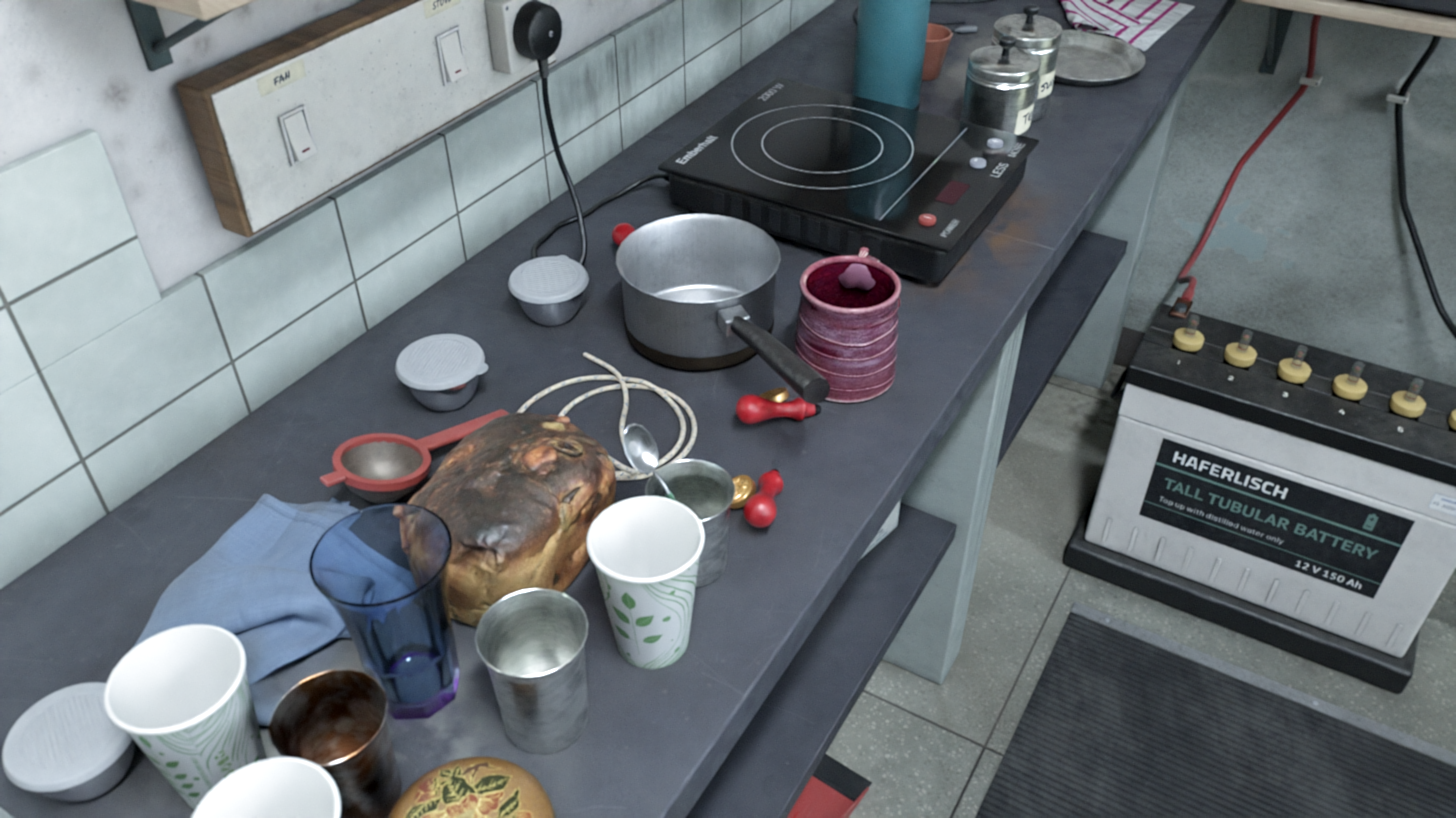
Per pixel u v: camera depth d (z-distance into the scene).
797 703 1.374
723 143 1.326
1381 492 1.653
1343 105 1.960
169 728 0.659
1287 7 1.622
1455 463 1.575
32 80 0.793
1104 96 1.571
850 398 1.051
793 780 1.293
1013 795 1.675
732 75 1.628
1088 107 1.544
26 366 0.845
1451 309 2.054
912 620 1.772
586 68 1.326
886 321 1.017
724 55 1.595
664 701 0.804
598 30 1.342
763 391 1.073
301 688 0.711
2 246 0.800
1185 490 1.825
